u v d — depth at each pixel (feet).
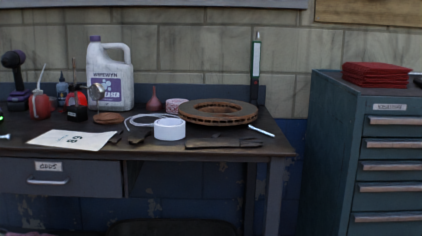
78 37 5.068
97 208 5.761
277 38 5.058
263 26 5.024
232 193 5.672
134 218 5.441
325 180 4.332
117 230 5.304
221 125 3.951
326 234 4.212
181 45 5.094
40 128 3.984
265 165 5.548
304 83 5.224
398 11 4.885
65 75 5.210
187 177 5.607
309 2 4.928
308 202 5.023
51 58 5.146
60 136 3.712
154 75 5.205
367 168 3.579
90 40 4.655
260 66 5.160
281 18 4.987
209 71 5.192
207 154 3.390
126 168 3.617
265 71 5.181
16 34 5.057
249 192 5.422
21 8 4.967
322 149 4.482
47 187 3.602
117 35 5.060
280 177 3.509
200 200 5.710
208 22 5.008
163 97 5.220
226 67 5.170
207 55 5.127
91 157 3.505
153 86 4.857
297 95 5.270
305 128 5.396
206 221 5.466
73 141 3.575
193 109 4.275
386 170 3.662
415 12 4.883
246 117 4.043
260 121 4.419
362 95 3.494
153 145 3.529
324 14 4.913
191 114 4.044
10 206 5.776
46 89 5.199
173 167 5.566
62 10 4.970
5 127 3.990
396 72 3.828
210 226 5.465
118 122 4.242
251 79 4.941
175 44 5.091
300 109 5.323
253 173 5.342
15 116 4.449
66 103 4.591
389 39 5.045
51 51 5.121
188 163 5.548
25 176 3.573
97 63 4.604
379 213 3.793
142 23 5.023
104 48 4.685
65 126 4.078
